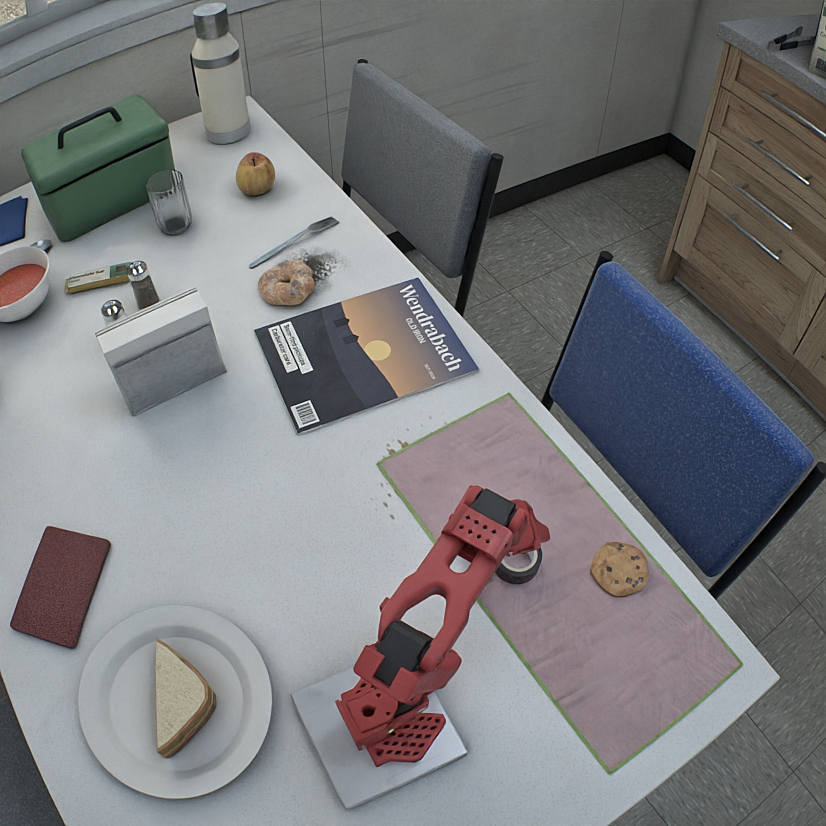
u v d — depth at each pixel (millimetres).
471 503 613
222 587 833
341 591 836
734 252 1908
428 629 810
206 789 671
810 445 1868
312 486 921
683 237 2051
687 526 1052
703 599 831
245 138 1404
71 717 719
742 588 1614
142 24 1299
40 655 762
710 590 1082
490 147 2168
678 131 2586
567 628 811
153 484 916
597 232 2380
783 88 1499
